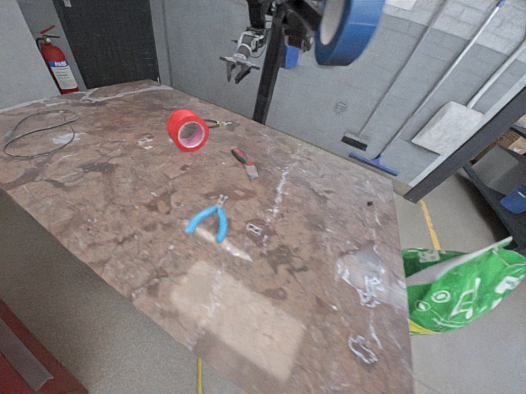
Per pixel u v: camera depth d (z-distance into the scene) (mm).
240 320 270
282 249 369
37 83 1060
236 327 263
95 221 334
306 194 504
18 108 540
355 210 496
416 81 1363
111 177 416
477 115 1246
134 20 1715
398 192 1958
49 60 1251
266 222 410
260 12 716
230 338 253
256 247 361
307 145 715
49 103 591
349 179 601
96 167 428
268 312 285
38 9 1147
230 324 264
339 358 258
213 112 766
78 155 445
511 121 1209
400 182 1885
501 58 1070
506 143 2697
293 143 703
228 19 1696
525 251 1462
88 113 588
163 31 2021
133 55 1873
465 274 414
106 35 1581
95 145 483
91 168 423
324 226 434
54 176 387
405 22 1199
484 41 1066
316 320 289
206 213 381
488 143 1349
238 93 2124
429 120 1468
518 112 1162
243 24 1668
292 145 690
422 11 1127
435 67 1263
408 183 1852
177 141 490
